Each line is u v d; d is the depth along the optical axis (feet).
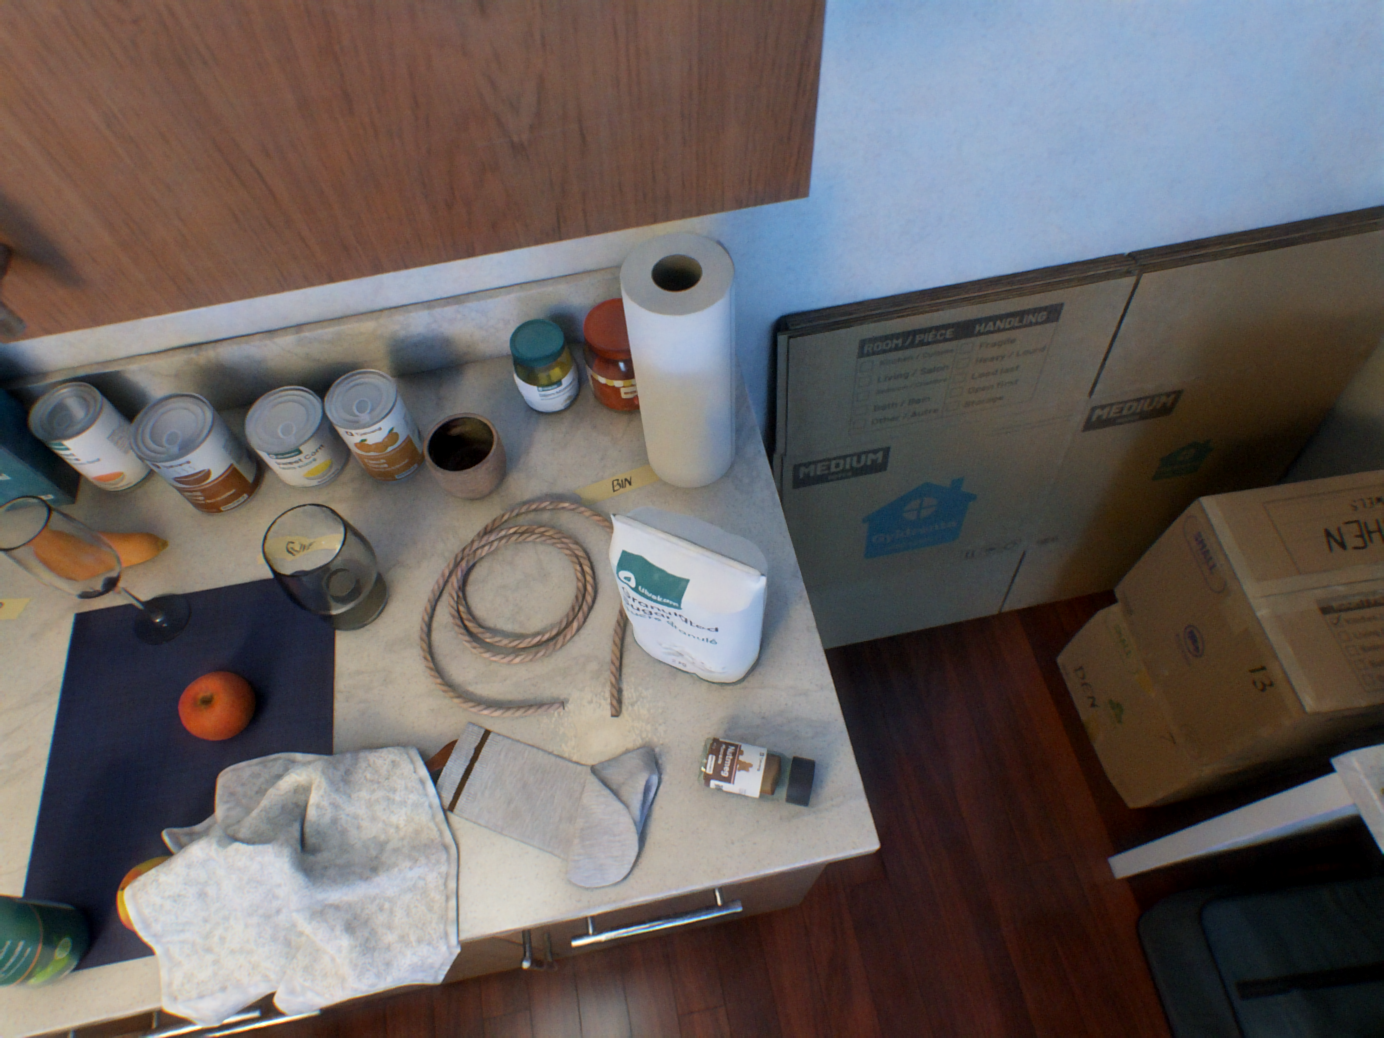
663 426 2.877
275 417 3.122
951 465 4.578
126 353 3.198
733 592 2.278
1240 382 4.478
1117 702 5.131
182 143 1.406
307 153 1.464
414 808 2.630
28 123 1.331
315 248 1.632
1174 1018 4.703
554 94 1.460
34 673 2.967
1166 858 4.577
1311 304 4.099
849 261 3.527
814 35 1.458
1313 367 4.493
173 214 1.512
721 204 1.732
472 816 2.657
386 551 3.126
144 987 2.481
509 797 2.678
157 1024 3.162
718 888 2.866
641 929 2.816
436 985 5.112
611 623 2.948
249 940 2.497
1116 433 4.629
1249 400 4.618
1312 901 4.387
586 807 2.608
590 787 2.629
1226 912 4.380
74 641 3.011
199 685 2.718
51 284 1.585
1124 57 2.934
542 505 3.153
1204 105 3.180
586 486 3.213
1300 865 5.184
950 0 2.637
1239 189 3.601
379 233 1.632
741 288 3.542
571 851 2.563
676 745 2.737
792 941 5.129
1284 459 5.156
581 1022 4.983
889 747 5.646
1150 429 4.659
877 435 4.270
